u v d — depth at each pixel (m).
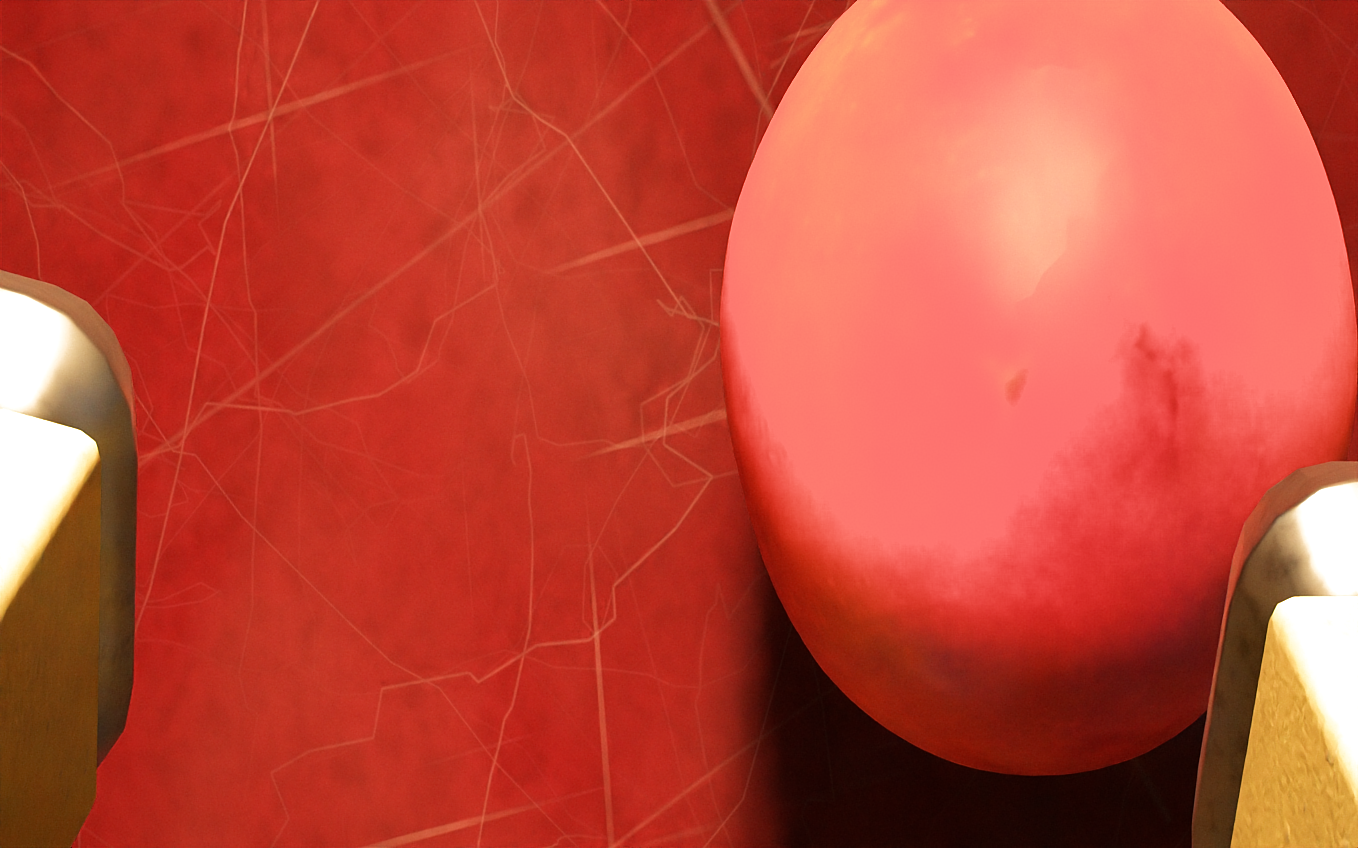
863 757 0.326
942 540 0.272
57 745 0.121
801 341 0.277
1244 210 0.273
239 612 0.337
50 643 0.119
